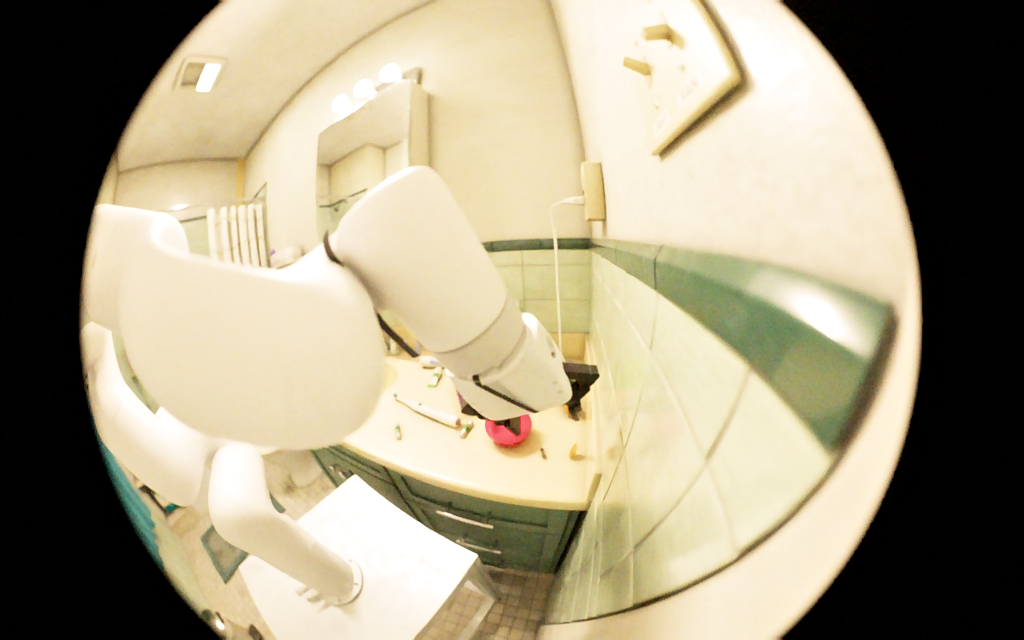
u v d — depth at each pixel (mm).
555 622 215
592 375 228
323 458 688
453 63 562
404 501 545
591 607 110
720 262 66
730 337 59
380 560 259
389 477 507
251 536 82
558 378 205
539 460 422
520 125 620
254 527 92
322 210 768
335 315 66
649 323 169
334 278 79
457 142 689
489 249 776
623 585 83
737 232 61
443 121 668
